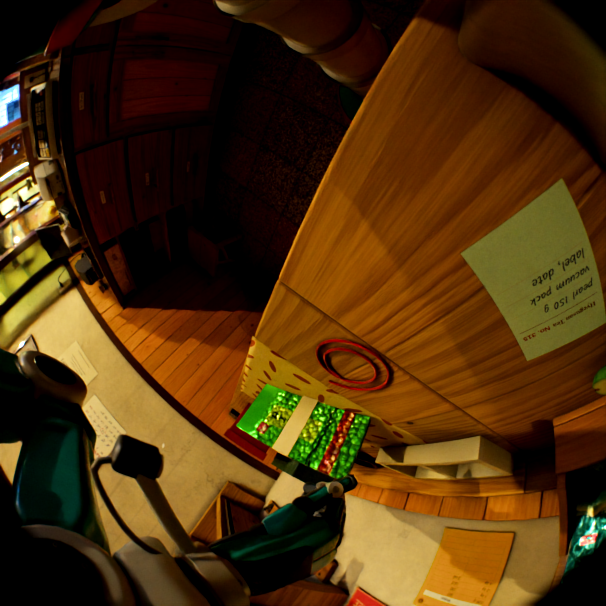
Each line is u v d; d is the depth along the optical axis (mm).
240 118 902
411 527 240
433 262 106
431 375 158
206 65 544
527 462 154
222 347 1258
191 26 321
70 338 797
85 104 268
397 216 101
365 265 128
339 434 244
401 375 176
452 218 88
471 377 139
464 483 220
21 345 525
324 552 62
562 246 62
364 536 293
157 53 320
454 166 73
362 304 148
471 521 166
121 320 1037
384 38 213
